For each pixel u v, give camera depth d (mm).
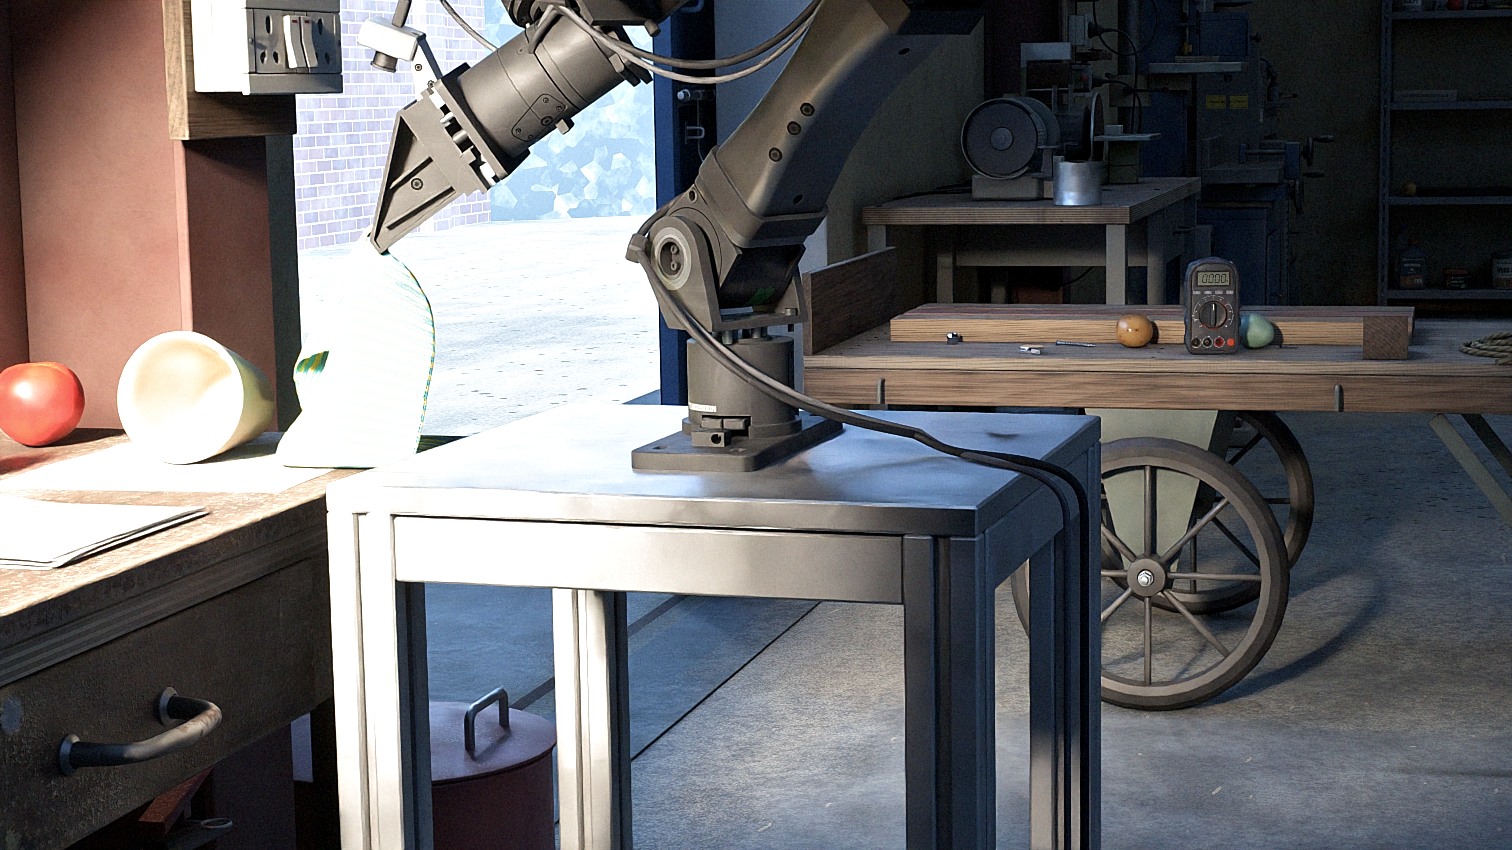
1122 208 5081
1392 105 10564
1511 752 3835
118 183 2133
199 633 1378
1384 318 4014
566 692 1713
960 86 6365
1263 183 7966
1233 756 3841
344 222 17378
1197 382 4076
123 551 1302
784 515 1308
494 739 2414
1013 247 5943
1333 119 11031
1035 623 1605
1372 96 10974
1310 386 4029
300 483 1519
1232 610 4895
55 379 1676
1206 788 3670
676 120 4970
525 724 2484
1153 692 4104
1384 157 10598
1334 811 3544
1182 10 7842
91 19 2119
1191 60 6976
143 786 1321
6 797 1195
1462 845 3377
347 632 1396
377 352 1587
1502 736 3929
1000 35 6730
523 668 4512
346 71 17365
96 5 2116
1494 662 4423
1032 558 1600
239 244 2131
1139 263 5869
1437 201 10567
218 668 1400
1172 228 5985
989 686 1312
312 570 1556
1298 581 5165
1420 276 10709
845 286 4468
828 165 1440
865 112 1419
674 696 4263
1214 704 4162
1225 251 7780
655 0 1564
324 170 17054
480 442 1541
